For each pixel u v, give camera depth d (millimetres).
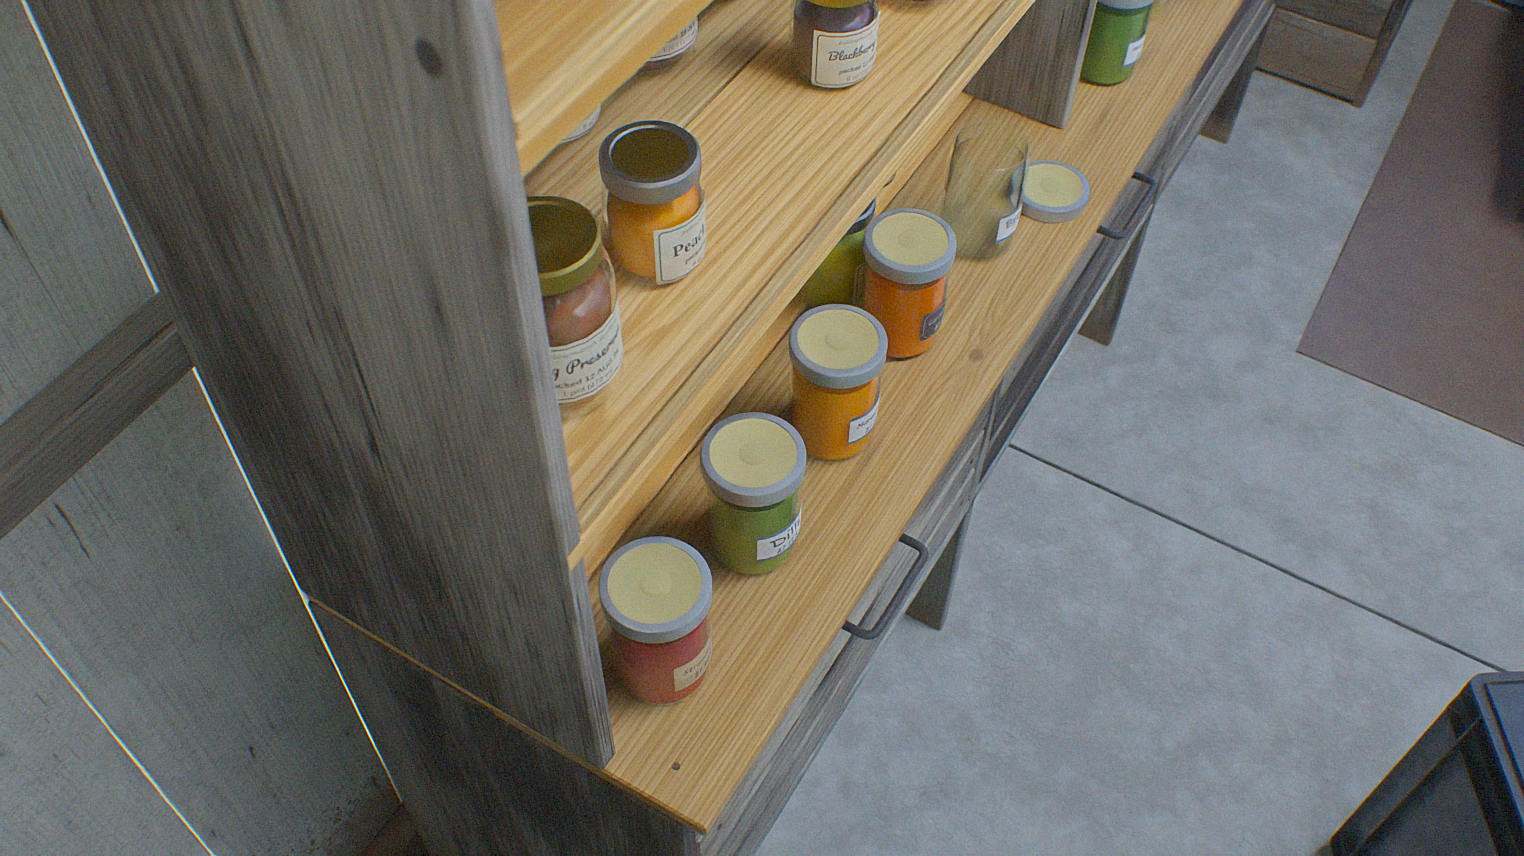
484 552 859
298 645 1241
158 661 1071
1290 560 1903
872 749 1717
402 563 953
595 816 1128
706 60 1101
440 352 704
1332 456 2019
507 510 795
